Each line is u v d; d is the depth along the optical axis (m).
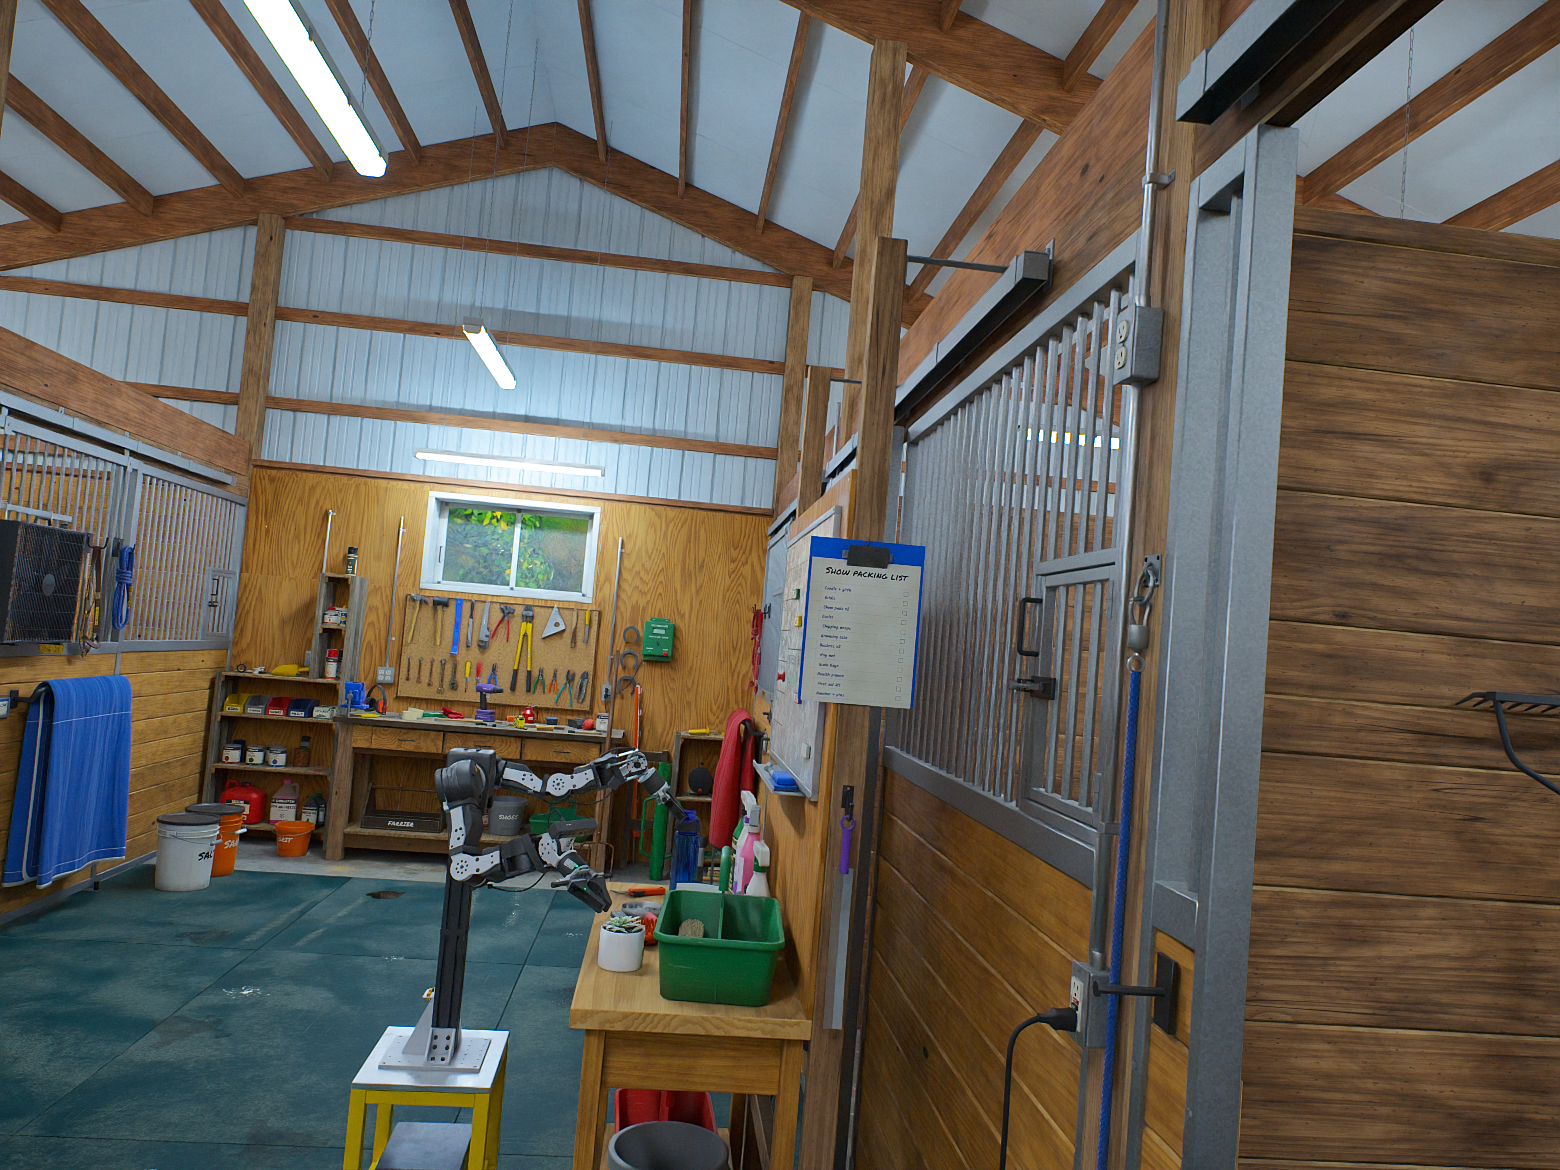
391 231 7.615
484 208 7.770
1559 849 1.537
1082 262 1.935
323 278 7.633
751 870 2.729
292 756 7.303
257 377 7.385
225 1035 3.898
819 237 7.754
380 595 7.405
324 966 4.740
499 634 7.449
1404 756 1.520
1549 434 1.563
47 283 7.370
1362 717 1.516
